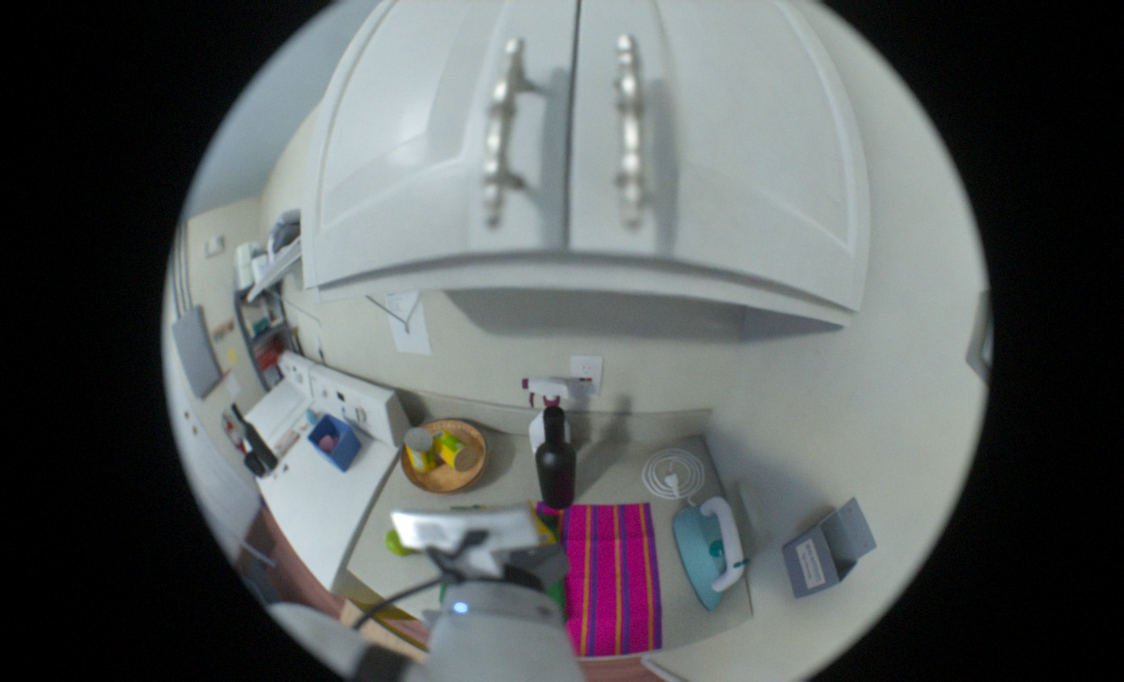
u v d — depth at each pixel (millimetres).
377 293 157
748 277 139
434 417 630
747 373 443
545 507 417
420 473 420
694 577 203
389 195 103
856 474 76
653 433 599
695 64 53
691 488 443
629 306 473
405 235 117
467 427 574
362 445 429
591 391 559
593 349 517
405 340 535
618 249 121
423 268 147
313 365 513
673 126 84
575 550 316
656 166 98
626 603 188
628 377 545
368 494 297
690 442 589
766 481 278
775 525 191
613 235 118
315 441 302
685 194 103
